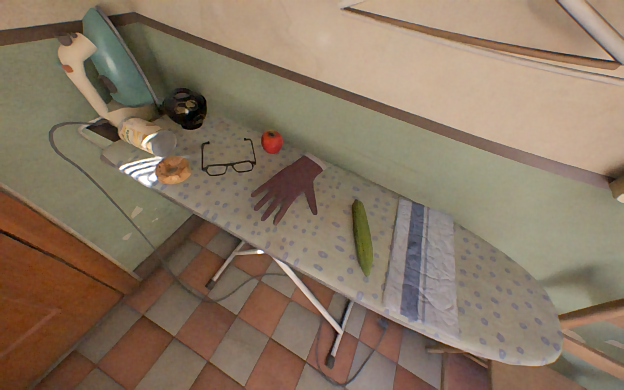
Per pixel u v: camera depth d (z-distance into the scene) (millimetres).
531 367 801
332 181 665
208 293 1244
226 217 557
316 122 694
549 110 440
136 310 1166
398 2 433
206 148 693
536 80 421
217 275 1283
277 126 778
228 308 1209
